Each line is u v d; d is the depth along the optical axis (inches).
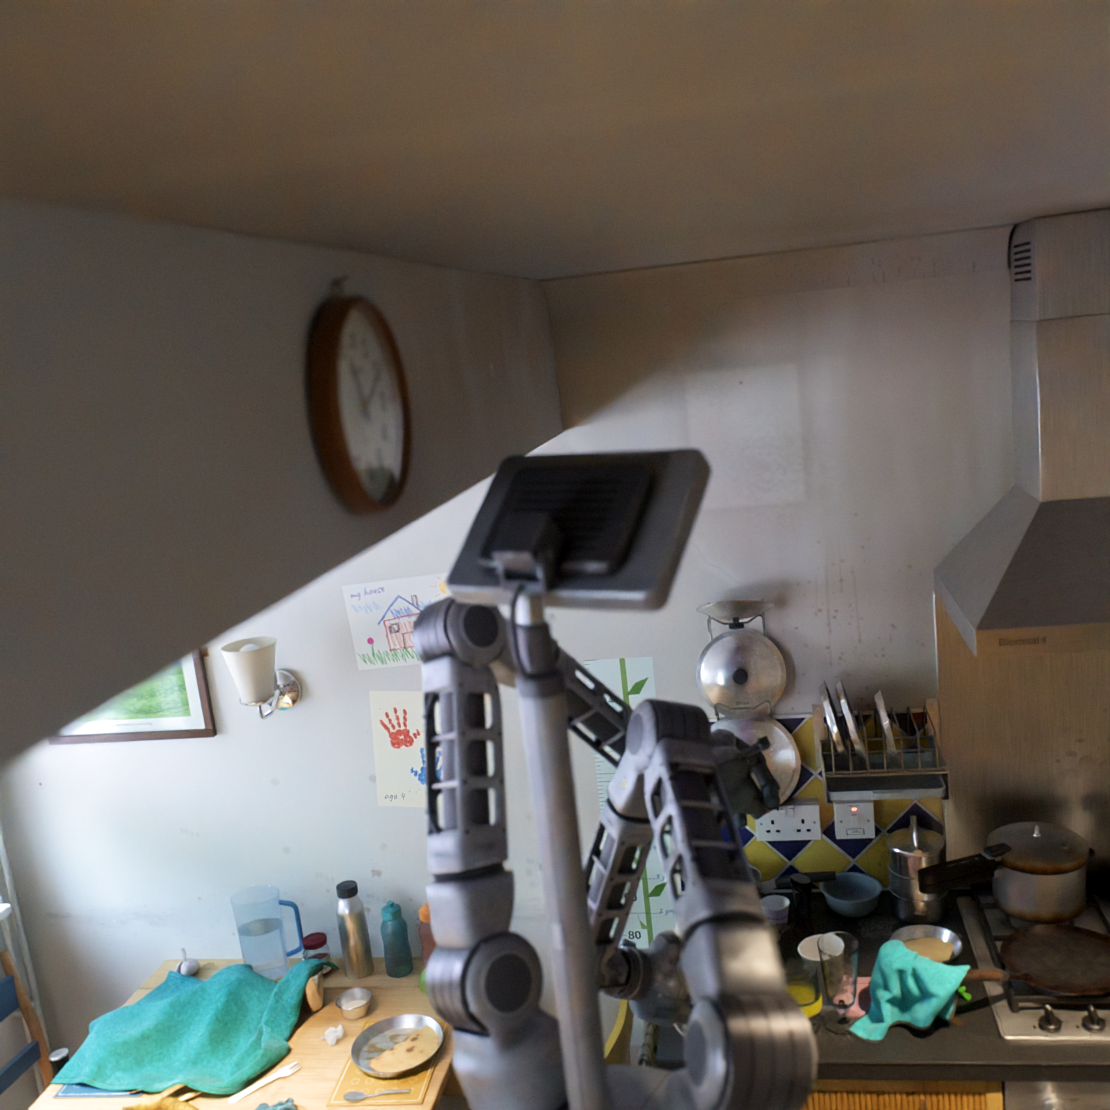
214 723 109.26
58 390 28.49
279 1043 97.92
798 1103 50.11
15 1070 106.88
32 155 22.44
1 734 25.53
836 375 93.40
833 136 31.58
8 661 25.93
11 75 16.65
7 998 107.96
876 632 97.32
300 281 44.05
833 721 91.51
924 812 99.63
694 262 90.11
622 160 31.76
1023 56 23.36
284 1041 98.36
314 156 25.92
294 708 107.78
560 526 51.22
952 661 96.36
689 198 43.54
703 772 63.02
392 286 55.08
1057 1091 77.82
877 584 96.45
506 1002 57.65
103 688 29.46
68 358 29.00
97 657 29.30
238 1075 93.53
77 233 29.77
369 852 109.73
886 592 96.46
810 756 100.25
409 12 15.70
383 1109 89.30
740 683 97.04
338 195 32.52
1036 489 85.09
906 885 95.06
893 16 18.87
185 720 109.64
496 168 30.70
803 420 94.59
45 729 27.05
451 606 62.49
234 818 111.35
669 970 74.00
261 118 21.36
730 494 96.86
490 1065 56.98
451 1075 112.50
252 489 38.71
